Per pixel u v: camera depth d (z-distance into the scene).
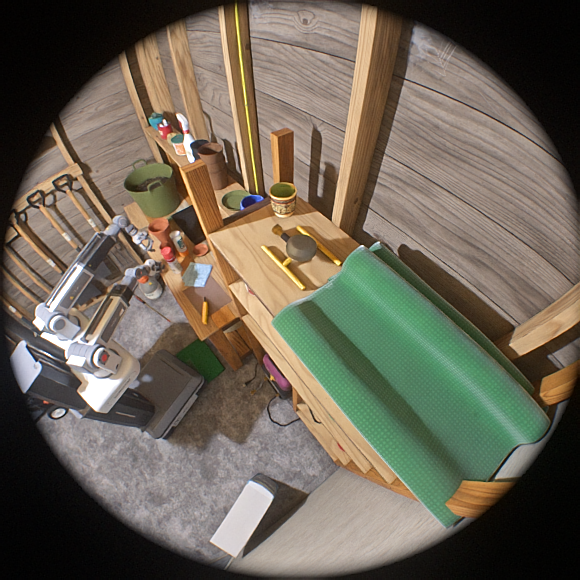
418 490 0.442
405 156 0.612
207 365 2.158
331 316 0.657
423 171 0.596
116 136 1.727
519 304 0.566
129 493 1.623
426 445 0.480
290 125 0.887
